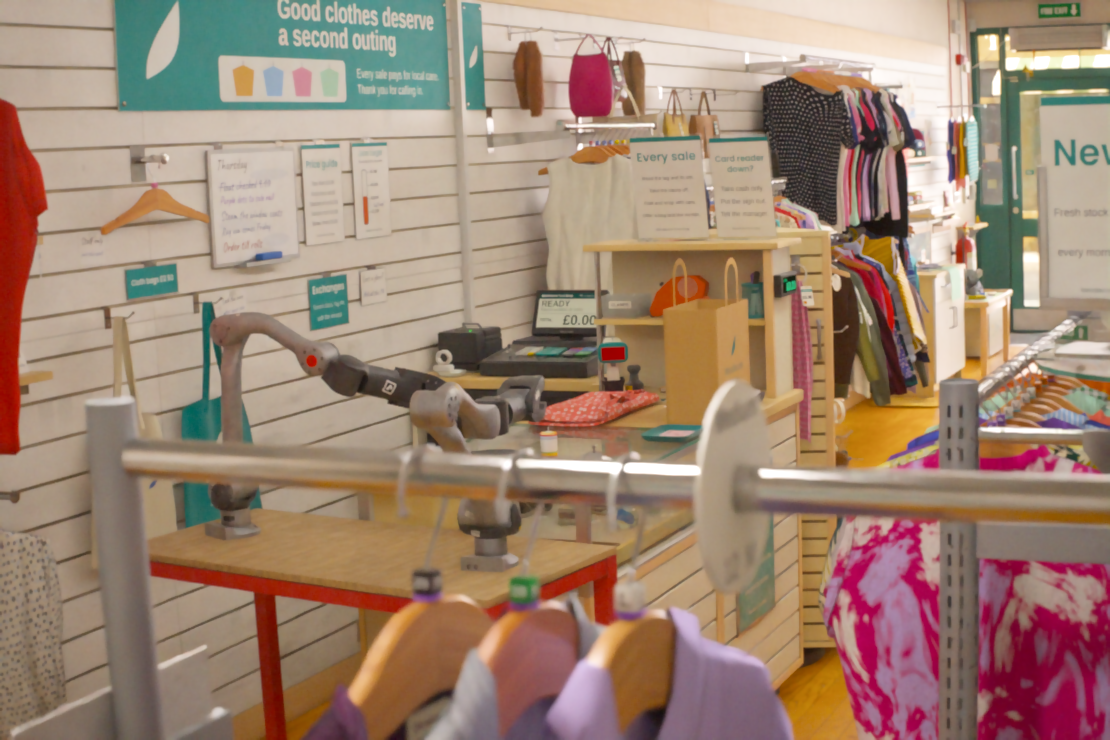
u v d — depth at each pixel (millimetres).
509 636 901
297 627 5012
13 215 3056
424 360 5683
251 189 4755
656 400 4760
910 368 9074
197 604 4569
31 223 3045
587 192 6171
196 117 4535
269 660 3999
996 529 2319
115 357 4188
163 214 4417
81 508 4136
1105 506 783
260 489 4837
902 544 2622
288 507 4966
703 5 7995
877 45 10915
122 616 1040
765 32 8833
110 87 4207
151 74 4346
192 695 1143
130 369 4247
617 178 6113
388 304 5467
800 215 7867
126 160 4273
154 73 4357
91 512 4104
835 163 8492
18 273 3071
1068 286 2352
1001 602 2563
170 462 1010
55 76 4018
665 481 877
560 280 6259
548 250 6532
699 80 7988
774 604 4769
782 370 4856
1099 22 13272
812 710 4884
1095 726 2523
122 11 4230
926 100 12234
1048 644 2545
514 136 6039
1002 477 810
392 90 5453
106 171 4203
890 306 8977
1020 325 13914
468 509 3327
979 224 13494
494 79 6132
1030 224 13771
